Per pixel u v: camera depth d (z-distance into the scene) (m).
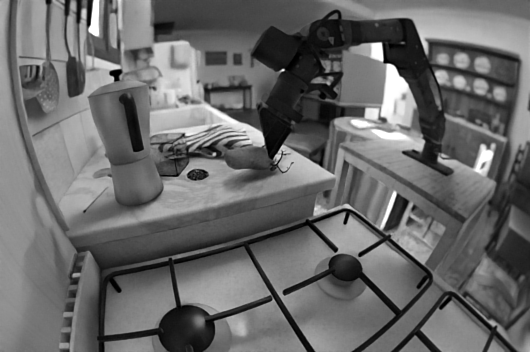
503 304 0.420
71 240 0.252
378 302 0.248
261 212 0.400
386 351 0.177
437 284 0.243
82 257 0.253
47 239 0.183
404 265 0.302
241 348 0.206
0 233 0.099
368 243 0.363
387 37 0.325
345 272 0.276
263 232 0.391
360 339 0.202
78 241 0.258
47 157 0.296
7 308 0.075
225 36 5.195
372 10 2.565
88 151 0.530
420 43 0.320
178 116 1.354
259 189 0.384
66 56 0.357
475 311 0.153
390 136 1.359
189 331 0.199
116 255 0.312
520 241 0.501
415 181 0.430
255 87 6.268
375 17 2.666
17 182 0.142
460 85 1.771
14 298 0.090
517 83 0.975
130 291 0.268
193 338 0.192
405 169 0.492
